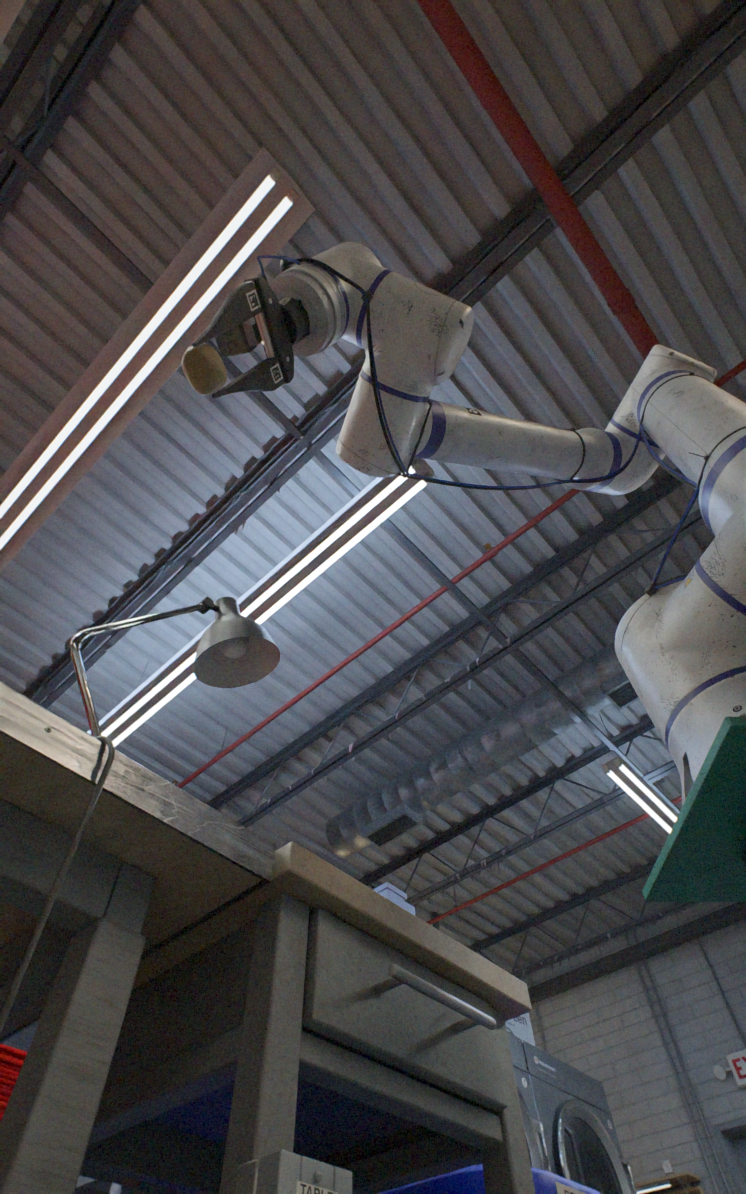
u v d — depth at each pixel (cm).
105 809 56.2
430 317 76.7
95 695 402.5
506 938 569.3
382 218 260.7
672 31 226.6
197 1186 75.2
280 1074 51.9
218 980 65.1
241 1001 60.6
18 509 265.9
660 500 331.1
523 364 291.1
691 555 352.7
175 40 227.4
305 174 251.8
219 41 226.3
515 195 256.8
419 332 77.3
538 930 570.8
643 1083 496.2
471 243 263.2
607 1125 361.3
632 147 214.1
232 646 106.3
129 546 341.9
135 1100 60.7
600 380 299.1
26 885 52.4
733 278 272.1
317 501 329.7
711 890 59.8
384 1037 61.5
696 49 224.7
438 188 252.2
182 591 362.9
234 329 74.9
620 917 565.3
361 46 230.3
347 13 225.2
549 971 604.6
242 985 61.9
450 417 90.5
